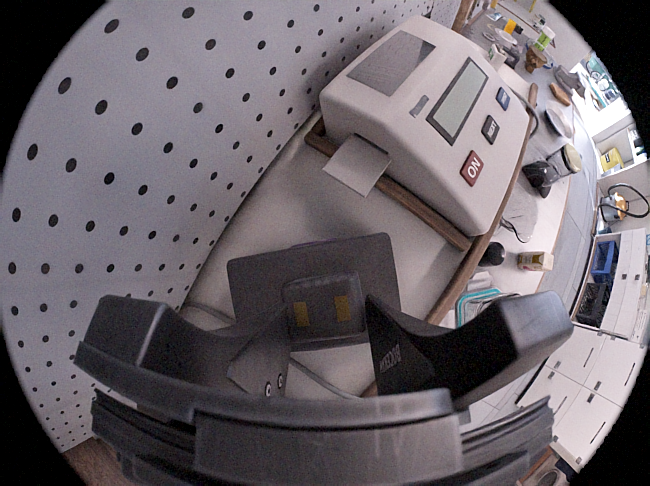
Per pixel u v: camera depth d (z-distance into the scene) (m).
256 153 0.173
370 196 0.213
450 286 0.194
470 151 0.150
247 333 0.069
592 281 1.088
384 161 0.170
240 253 0.222
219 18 0.058
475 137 0.150
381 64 0.138
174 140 0.096
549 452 1.050
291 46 0.111
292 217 0.219
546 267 0.352
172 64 0.061
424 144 0.143
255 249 0.221
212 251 0.225
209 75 0.084
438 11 0.210
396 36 0.137
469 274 0.189
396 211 0.211
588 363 0.670
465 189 0.154
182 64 0.066
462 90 0.140
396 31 0.137
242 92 0.113
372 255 0.157
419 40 0.135
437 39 0.134
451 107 0.140
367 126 0.148
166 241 0.139
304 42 0.116
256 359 0.070
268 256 0.164
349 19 0.123
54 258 0.052
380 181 0.199
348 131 0.172
